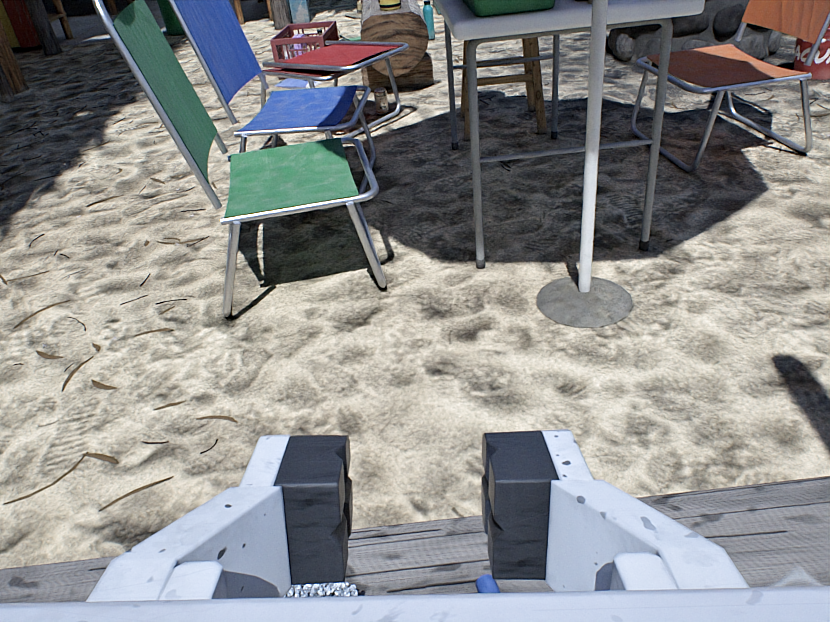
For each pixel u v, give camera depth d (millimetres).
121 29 1541
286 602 63
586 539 91
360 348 1733
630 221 2183
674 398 1473
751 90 3166
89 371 1751
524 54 3030
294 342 1778
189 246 2318
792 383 1471
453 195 2468
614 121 2980
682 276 1879
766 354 1565
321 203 1765
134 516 1328
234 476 1392
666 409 1444
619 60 3818
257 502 91
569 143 2813
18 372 1778
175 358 1766
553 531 97
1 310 2064
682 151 2625
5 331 1962
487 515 110
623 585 74
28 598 496
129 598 73
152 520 1319
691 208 2210
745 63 2523
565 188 2440
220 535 85
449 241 2170
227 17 2506
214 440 1490
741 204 2204
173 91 1798
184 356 1772
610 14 1557
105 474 1433
